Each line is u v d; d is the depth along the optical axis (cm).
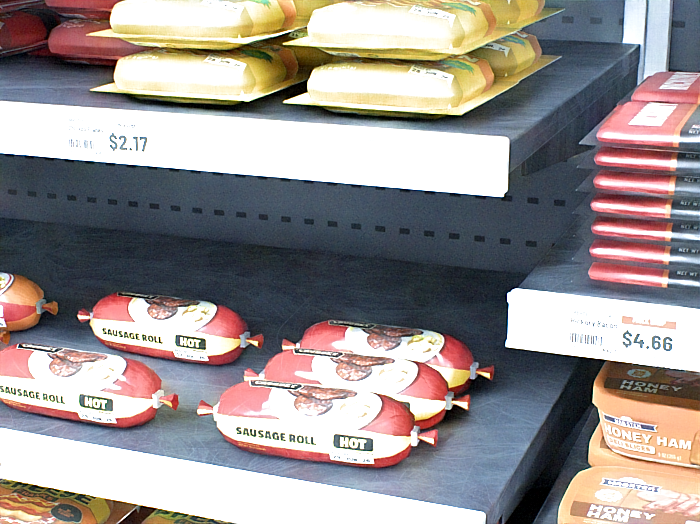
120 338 120.1
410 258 152.7
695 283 86.9
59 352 107.2
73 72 116.5
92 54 118.1
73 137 97.4
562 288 89.2
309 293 139.3
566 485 109.3
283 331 128.0
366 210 153.1
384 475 97.8
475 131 90.3
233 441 100.4
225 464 99.6
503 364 119.4
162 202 162.8
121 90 99.7
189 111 97.9
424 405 102.9
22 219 171.3
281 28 102.0
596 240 89.9
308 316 132.2
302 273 146.1
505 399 111.6
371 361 105.2
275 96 104.1
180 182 161.1
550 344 87.1
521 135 89.6
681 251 87.0
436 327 129.0
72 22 119.9
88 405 104.4
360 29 91.8
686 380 104.4
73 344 124.6
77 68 118.7
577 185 143.1
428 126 92.1
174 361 120.3
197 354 117.5
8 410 109.5
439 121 93.9
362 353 111.3
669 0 132.3
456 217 149.2
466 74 94.2
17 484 117.7
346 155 90.0
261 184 157.1
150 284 142.4
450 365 109.1
